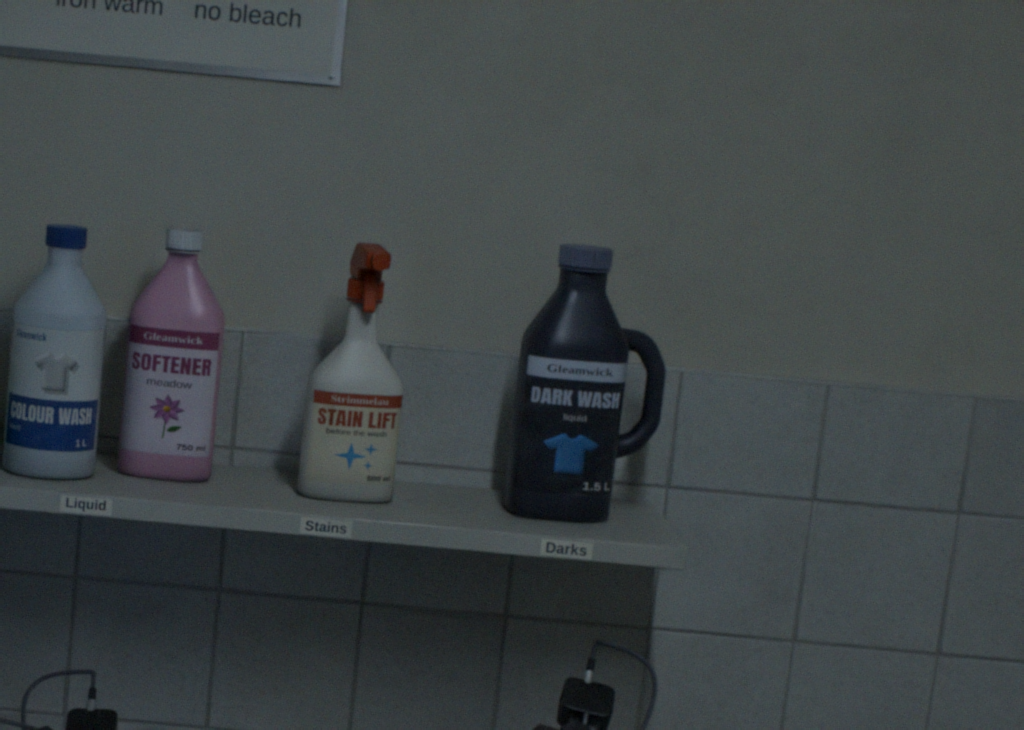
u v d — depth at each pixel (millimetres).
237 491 2816
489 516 2803
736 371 2944
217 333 2813
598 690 2591
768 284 2925
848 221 2910
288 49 2883
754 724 3014
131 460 2840
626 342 2787
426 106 2896
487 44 2882
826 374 2943
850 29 2871
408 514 2775
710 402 2945
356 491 2806
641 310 2934
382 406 2792
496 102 2894
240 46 2883
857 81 2881
